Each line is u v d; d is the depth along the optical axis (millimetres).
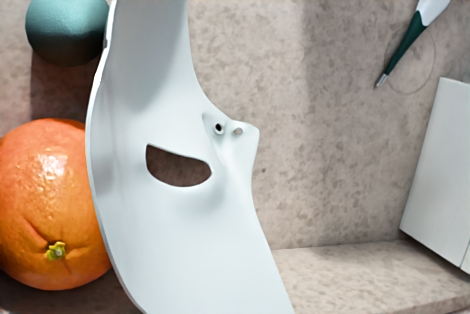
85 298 240
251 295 230
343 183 343
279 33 284
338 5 294
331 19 295
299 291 285
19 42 225
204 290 220
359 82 320
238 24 271
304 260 326
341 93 317
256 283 235
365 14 305
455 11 338
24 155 189
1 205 184
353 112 326
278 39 285
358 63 315
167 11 239
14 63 228
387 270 330
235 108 288
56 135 199
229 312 218
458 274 340
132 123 216
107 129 173
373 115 335
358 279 311
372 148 344
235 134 287
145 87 234
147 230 211
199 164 290
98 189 150
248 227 249
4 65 226
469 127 325
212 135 280
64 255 189
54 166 189
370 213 365
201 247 233
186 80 263
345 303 280
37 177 186
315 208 340
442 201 345
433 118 356
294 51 292
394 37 321
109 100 183
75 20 182
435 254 370
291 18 284
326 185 337
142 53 228
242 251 243
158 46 240
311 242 349
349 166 340
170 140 236
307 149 320
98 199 148
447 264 355
